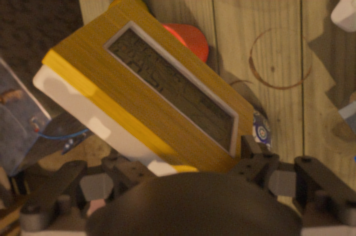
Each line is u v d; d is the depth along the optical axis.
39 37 0.872
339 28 0.535
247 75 0.622
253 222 0.100
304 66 0.575
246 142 0.236
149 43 0.286
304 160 0.202
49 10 0.944
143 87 0.232
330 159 0.606
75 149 2.030
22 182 2.359
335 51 0.548
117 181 0.189
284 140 0.631
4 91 0.773
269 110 0.625
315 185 0.179
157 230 0.095
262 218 0.105
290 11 0.558
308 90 0.585
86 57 0.211
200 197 0.108
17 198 2.109
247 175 0.174
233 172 0.177
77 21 0.984
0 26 0.822
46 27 0.904
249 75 0.620
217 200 0.107
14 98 0.779
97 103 0.204
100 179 0.206
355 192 0.167
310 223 0.158
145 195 0.117
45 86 0.206
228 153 0.249
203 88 0.294
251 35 0.596
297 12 0.554
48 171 2.201
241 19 0.595
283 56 0.585
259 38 0.592
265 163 0.187
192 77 0.292
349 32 0.531
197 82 0.292
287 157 0.639
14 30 0.840
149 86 0.237
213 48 0.633
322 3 0.534
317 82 0.575
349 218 0.154
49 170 2.194
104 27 0.247
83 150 2.005
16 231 2.002
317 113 0.591
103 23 0.250
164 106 0.234
